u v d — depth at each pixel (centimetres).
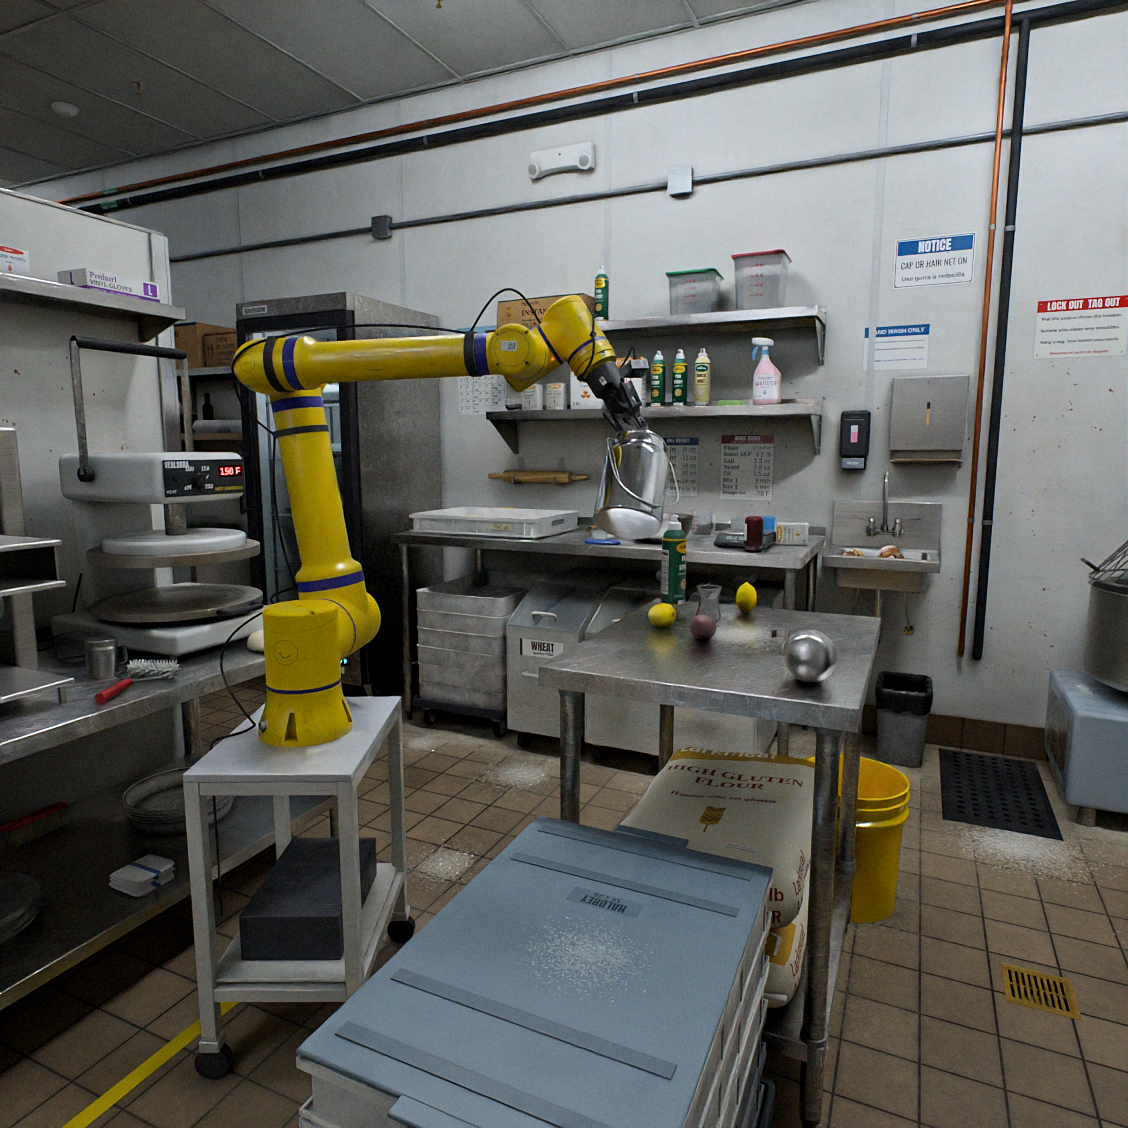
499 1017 97.4
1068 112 287.6
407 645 359.0
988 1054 163.6
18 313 218.5
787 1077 157.7
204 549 212.3
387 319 375.1
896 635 336.3
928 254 312.8
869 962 192.9
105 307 238.2
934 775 302.8
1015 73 293.1
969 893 222.7
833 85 320.0
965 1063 161.2
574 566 399.0
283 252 455.0
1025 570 312.2
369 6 322.3
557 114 365.5
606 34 345.6
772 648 165.4
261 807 233.5
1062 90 287.6
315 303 355.8
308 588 178.7
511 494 409.6
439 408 419.6
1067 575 306.2
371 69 377.4
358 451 362.6
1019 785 291.3
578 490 392.6
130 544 206.2
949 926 207.4
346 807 148.8
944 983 185.3
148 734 263.8
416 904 217.5
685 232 353.4
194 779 147.9
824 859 135.2
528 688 319.2
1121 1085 155.7
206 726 356.6
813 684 140.2
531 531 327.2
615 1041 93.6
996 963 192.5
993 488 307.2
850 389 331.8
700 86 336.6
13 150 478.0
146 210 498.8
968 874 232.6
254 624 225.0
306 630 160.7
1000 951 197.1
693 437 363.8
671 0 319.3
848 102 318.4
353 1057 91.2
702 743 289.5
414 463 401.8
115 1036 168.8
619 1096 85.7
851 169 321.0
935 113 305.8
